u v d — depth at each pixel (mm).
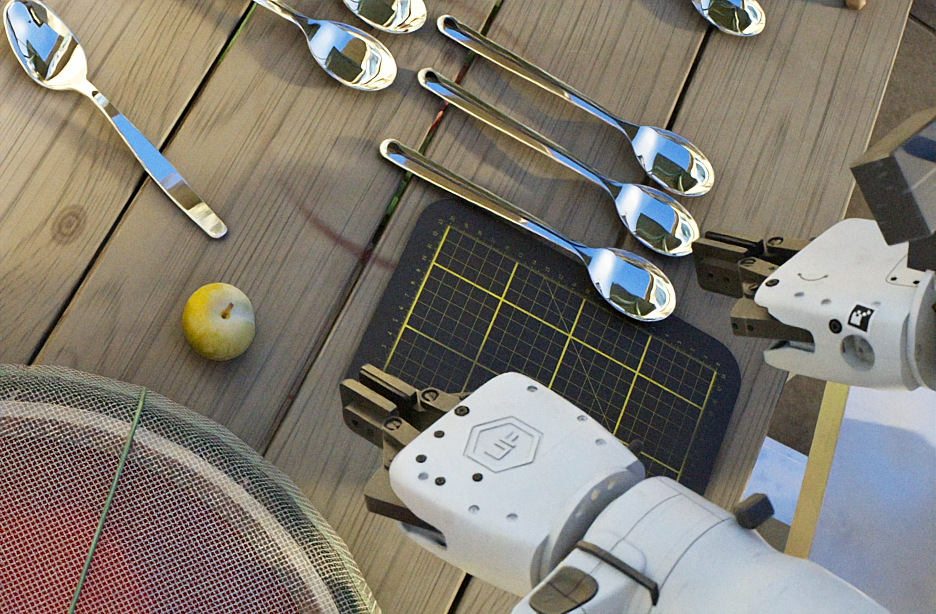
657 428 1124
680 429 1126
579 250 1145
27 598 1027
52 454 1057
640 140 1187
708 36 1248
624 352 1139
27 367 1050
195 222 1130
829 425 1398
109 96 1156
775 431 1982
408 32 1191
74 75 1153
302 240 1138
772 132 1218
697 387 1137
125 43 1171
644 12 1238
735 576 795
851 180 1214
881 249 905
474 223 1155
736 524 819
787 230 1192
